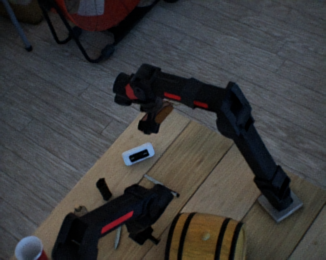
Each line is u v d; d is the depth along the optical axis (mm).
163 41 3250
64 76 3240
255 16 3228
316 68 2953
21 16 3495
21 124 3103
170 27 3301
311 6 3193
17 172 2933
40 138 3027
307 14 3166
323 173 2620
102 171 1942
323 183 2593
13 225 2765
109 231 1398
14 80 3293
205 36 3213
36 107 3151
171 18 3339
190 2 3383
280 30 3138
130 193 1496
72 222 1361
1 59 3407
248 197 1791
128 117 2998
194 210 1800
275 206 1719
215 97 1450
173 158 1920
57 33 3443
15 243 2709
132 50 3255
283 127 2793
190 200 1821
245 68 3037
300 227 1707
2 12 3552
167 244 1492
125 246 1775
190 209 1804
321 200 1742
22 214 2790
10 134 3079
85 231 1315
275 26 3160
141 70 1547
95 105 3083
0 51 3446
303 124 2782
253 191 1799
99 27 3178
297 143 2730
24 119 3119
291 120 2807
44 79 3255
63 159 2926
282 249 1680
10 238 2729
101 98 3102
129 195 1488
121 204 1441
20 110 3160
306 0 3225
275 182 1627
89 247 1310
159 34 3286
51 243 1827
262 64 3031
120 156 1962
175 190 1851
